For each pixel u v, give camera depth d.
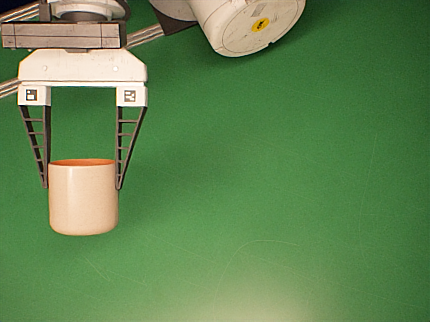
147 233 0.969
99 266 0.952
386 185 0.985
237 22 0.812
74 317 0.923
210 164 1.010
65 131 1.043
